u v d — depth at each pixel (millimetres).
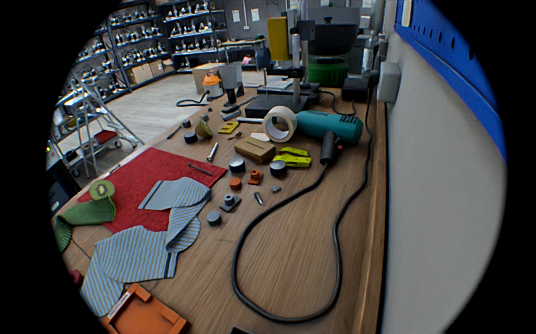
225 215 379
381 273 227
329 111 715
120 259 307
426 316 109
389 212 299
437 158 158
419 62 263
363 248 307
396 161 325
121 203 415
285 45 756
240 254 315
